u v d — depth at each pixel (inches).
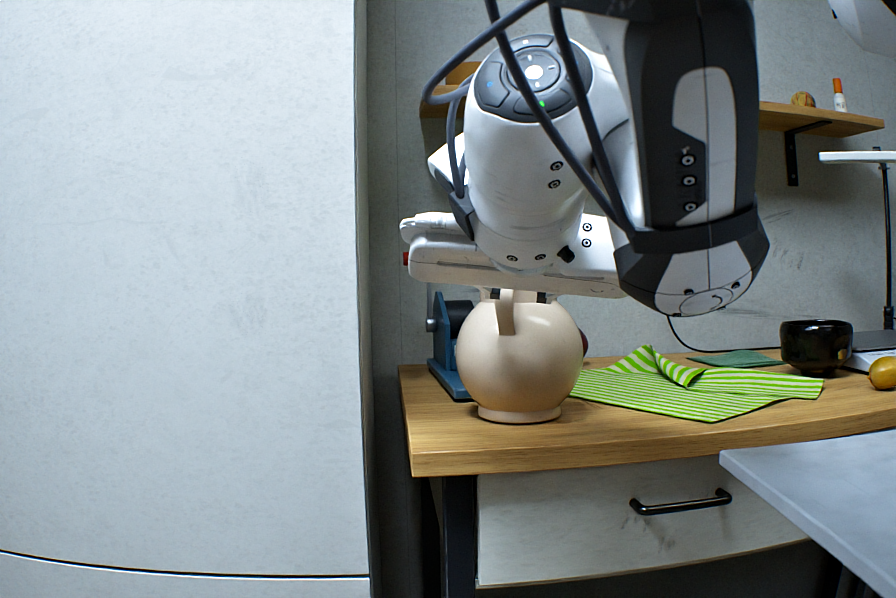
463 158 20.06
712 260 14.98
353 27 26.53
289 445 27.07
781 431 26.65
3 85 25.33
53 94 25.60
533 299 29.22
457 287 49.08
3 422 26.02
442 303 42.26
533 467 25.85
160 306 26.43
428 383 40.44
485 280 24.72
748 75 10.80
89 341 26.24
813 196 51.01
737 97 11.16
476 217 20.02
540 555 26.94
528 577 26.95
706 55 10.38
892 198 51.74
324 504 27.28
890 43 13.73
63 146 25.77
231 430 26.87
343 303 26.99
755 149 12.43
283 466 27.09
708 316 50.66
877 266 51.83
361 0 33.72
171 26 25.91
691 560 27.51
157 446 26.65
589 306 49.88
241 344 26.75
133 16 25.74
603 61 16.03
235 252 26.58
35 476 26.25
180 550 26.90
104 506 26.56
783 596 52.58
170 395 26.61
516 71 13.45
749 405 30.16
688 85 10.95
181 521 26.86
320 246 26.83
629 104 12.15
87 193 25.96
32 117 25.56
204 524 26.94
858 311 51.83
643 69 10.79
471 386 29.70
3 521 26.17
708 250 14.73
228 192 26.45
